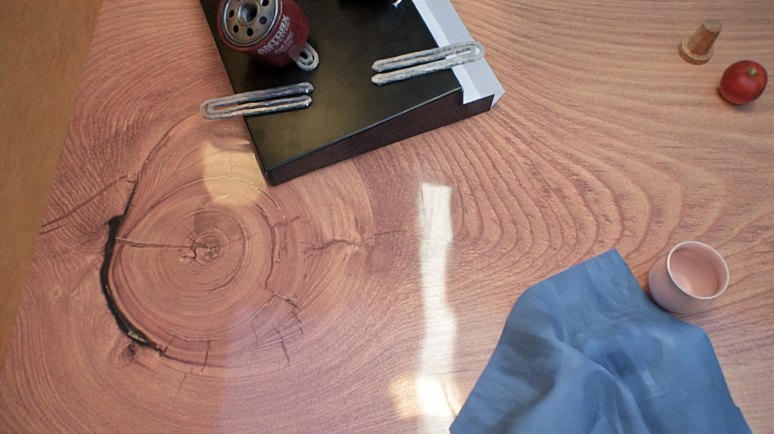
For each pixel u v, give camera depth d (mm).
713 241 849
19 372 742
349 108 849
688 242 762
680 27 1019
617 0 1041
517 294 806
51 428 715
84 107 911
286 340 769
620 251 838
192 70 947
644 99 952
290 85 866
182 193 854
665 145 916
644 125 930
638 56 989
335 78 870
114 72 941
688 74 976
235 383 744
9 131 749
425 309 793
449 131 914
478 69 942
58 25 862
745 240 851
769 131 933
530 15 1020
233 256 816
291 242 827
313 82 872
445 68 855
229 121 909
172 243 821
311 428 725
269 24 802
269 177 838
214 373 749
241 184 863
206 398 735
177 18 992
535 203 866
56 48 857
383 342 772
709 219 864
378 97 851
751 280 825
